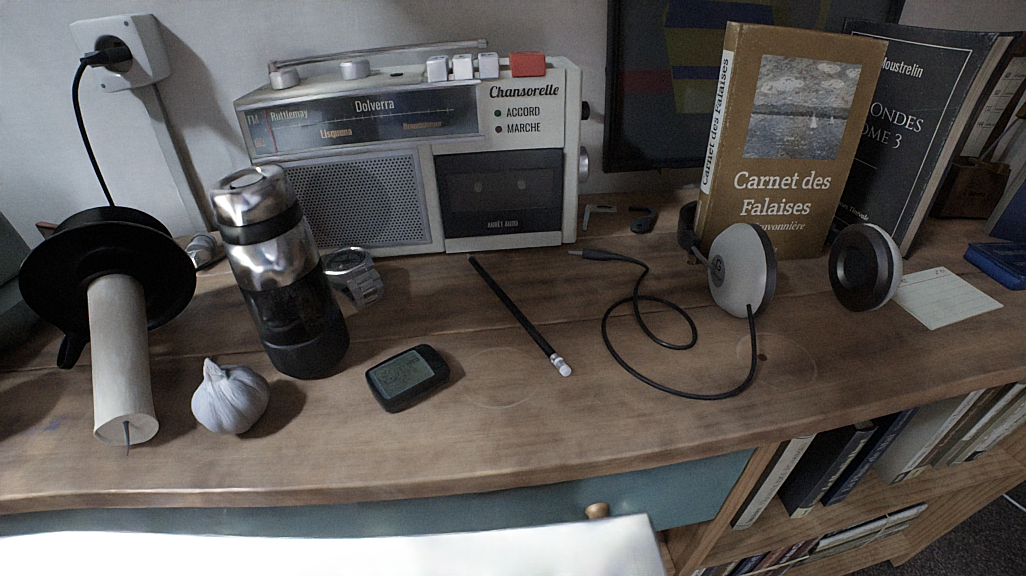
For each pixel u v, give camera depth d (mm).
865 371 301
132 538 179
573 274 416
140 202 497
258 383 274
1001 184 477
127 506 244
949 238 463
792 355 320
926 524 692
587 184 571
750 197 382
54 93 403
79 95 409
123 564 168
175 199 503
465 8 430
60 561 168
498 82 350
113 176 470
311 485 246
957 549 773
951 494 644
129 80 380
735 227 337
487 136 376
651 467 275
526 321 352
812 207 391
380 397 284
